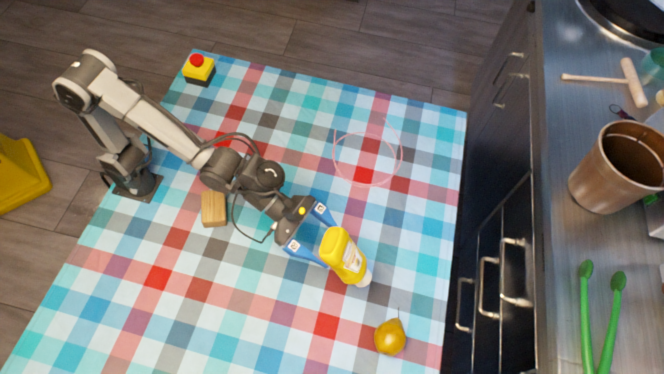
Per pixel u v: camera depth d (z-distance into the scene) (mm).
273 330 932
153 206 1068
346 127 1223
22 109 2121
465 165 2082
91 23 2453
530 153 1218
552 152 1046
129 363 884
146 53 2355
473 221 1608
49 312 927
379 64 2401
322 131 1212
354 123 1232
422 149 1197
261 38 2460
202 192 1055
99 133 861
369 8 2641
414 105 1278
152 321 929
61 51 2331
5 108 2119
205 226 1031
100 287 960
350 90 1295
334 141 1192
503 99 1582
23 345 892
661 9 1296
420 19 2612
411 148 1197
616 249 922
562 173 1015
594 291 872
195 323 931
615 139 942
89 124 837
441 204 1111
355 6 2644
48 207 1861
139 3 2559
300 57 2398
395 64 2407
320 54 2418
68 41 2372
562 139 1068
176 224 1046
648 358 810
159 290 963
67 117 2110
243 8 2583
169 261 998
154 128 763
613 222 955
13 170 1766
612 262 906
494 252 1321
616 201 900
